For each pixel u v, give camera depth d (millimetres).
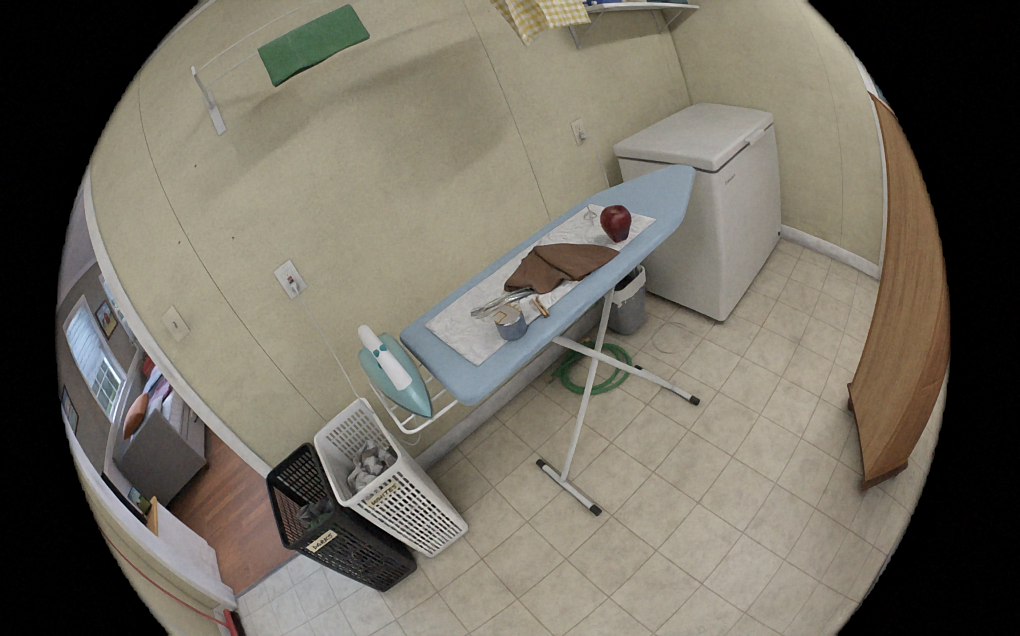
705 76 1752
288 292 1175
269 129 935
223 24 604
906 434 601
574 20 860
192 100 703
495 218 1544
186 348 996
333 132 1067
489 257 1596
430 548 1399
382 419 1572
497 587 1261
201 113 752
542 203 1646
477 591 1269
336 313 1310
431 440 1763
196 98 710
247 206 993
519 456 1682
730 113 1596
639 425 1578
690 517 1202
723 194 1352
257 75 819
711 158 1244
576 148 1639
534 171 1563
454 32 1126
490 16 1161
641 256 932
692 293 1803
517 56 1302
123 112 448
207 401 1095
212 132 812
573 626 1055
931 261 347
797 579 798
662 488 1335
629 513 1315
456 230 1467
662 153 1418
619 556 1203
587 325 2075
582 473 1515
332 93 1005
